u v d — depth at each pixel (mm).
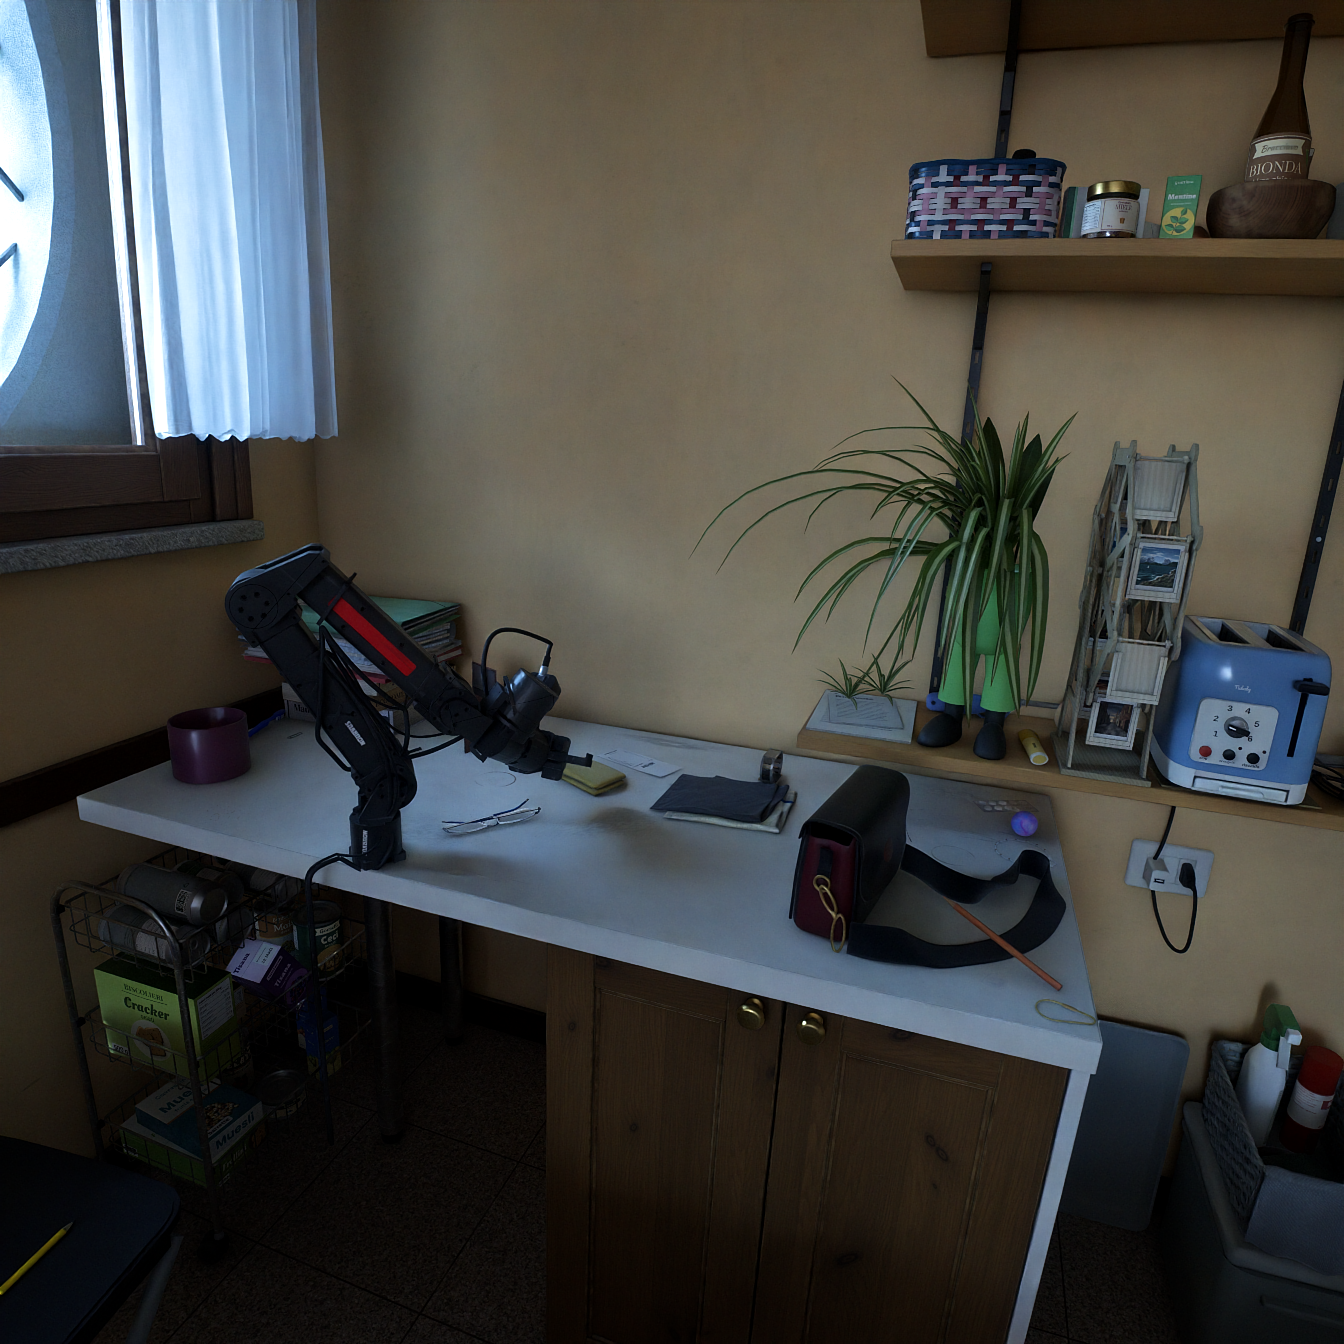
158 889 1233
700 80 1291
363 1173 1486
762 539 1430
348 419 1641
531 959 1805
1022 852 1087
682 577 1493
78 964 1327
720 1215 1013
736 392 1387
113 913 1245
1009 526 1093
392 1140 1550
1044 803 1328
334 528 1711
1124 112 1125
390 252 1529
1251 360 1145
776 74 1255
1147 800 1072
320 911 1547
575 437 1497
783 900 1012
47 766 1242
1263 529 1188
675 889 1026
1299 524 1172
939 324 1265
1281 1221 1069
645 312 1405
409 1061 1764
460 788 1283
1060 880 1087
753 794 1292
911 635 1387
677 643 1525
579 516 1530
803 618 1439
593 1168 1066
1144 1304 1300
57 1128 1319
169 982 1266
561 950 996
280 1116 1465
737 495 1427
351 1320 1229
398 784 956
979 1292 921
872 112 1226
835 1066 912
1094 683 1054
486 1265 1329
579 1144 1060
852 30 1208
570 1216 1096
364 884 1039
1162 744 1097
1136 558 952
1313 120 1059
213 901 1241
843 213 1271
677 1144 1017
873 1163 933
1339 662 1194
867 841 902
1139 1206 1446
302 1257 1322
